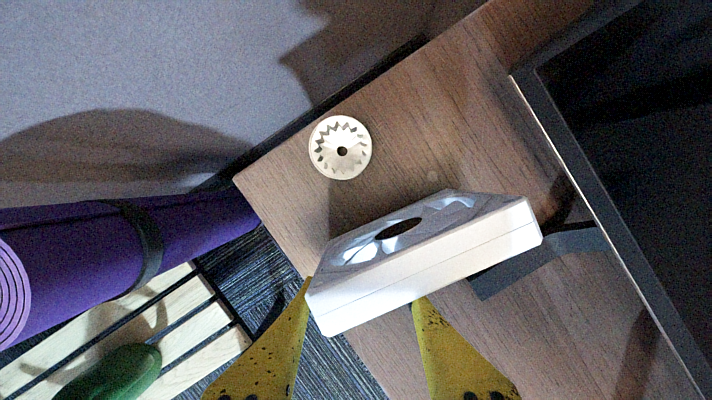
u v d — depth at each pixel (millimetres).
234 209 535
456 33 238
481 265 130
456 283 255
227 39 309
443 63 240
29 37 194
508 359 263
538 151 248
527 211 129
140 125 351
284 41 377
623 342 264
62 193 380
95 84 259
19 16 180
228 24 291
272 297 825
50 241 218
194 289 571
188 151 496
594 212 188
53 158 311
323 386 851
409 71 239
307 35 397
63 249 223
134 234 293
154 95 318
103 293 262
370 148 196
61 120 272
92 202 287
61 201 395
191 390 841
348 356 846
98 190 429
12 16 178
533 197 251
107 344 575
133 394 508
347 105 240
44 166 313
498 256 130
